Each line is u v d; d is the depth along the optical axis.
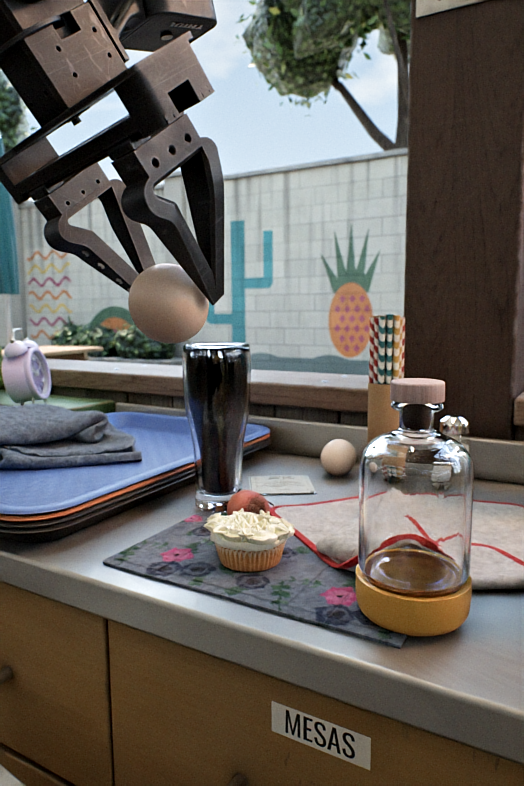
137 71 0.227
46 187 0.313
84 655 0.489
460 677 0.332
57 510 0.503
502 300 0.707
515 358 0.710
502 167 0.691
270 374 0.984
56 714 0.517
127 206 0.269
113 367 1.127
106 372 1.045
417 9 0.716
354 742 0.367
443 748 0.338
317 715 0.379
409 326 0.768
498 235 0.702
